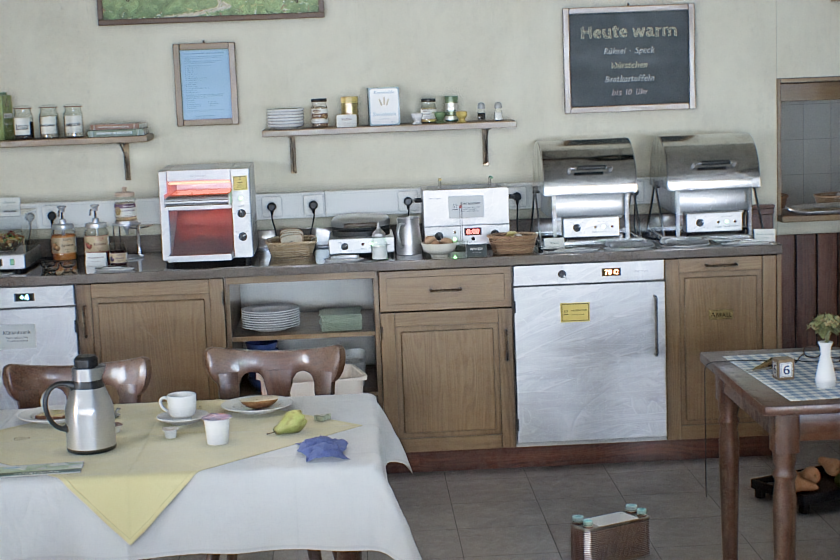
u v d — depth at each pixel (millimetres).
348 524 3855
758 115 7060
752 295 6539
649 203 7094
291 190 7017
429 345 6510
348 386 6159
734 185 6587
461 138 7017
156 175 6983
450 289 6439
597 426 6562
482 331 6511
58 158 6954
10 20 6862
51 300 6391
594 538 5341
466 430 6574
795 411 4312
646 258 6474
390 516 3832
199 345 6469
